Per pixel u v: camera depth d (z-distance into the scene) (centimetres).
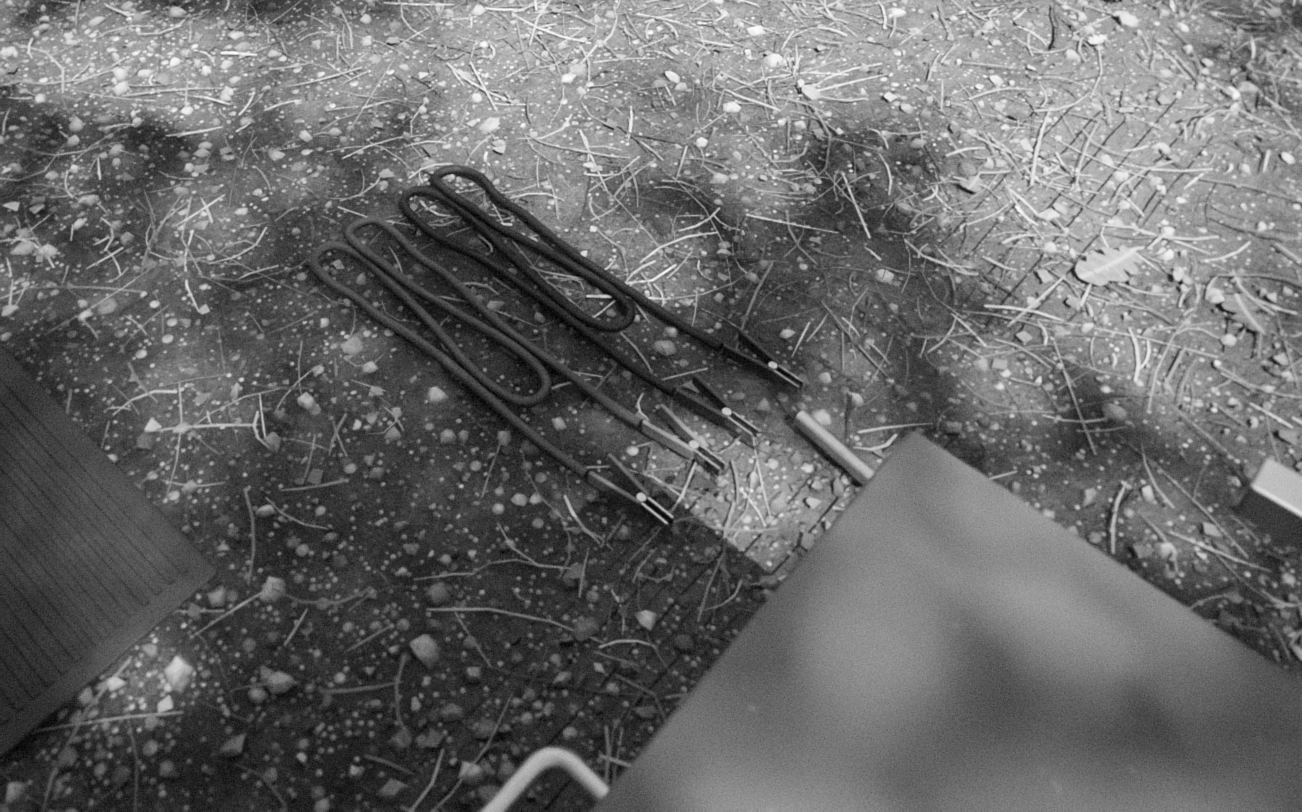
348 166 143.9
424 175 142.6
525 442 112.3
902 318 124.1
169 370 119.7
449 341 120.2
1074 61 159.6
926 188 140.1
